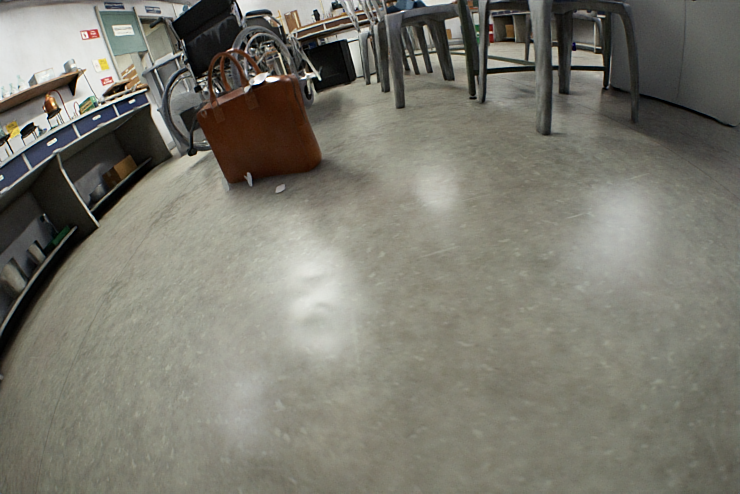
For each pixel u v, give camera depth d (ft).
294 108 2.138
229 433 0.820
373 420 0.816
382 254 1.437
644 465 0.422
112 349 1.250
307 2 14.012
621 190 1.395
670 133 1.899
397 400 0.858
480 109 3.019
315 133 3.581
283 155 2.451
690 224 1.019
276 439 0.797
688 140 1.735
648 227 1.115
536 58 1.860
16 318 2.099
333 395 0.911
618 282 0.953
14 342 1.601
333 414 0.854
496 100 3.256
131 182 6.828
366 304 1.211
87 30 3.725
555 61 6.255
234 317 1.302
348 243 1.566
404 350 1.003
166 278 1.741
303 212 1.952
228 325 1.266
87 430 0.754
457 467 0.642
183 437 0.799
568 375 0.758
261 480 0.674
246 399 0.936
